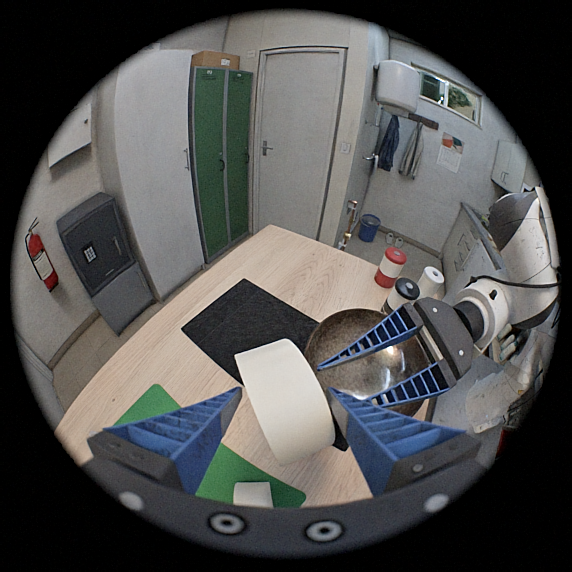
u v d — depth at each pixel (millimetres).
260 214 2242
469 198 1809
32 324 678
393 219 2618
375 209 2679
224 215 1907
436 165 1852
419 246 2606
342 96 1145
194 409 100
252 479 257
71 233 729
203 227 1732
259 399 134
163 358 411
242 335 476
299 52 940
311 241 781
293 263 680
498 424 286
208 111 1135
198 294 557
